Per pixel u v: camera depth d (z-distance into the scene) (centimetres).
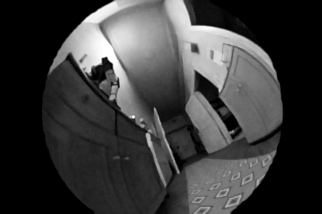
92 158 13.5
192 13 42.3
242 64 30.1
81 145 11.9
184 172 134.1
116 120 39.1
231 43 39.1
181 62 217.3
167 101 421.6
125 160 27.2
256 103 29.3
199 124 245.4
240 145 74.6
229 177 29.2
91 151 14.7
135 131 55.5
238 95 53.2
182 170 161.5
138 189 22.9
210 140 199.4
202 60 128.4
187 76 242.7
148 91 327.3
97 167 13.3
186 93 331.0
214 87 326.7
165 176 90.5
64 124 7.3
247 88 36.6
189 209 16.4
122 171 22.7
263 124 21.1
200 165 129.4
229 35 30.0
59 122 5.4
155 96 364.4
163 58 227.3
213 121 182.9
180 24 92.5
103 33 73.5
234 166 39.1
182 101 447.1
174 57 231.8
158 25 121.0
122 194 13.3
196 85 228.0
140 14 70.6
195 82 214.1
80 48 25.2
